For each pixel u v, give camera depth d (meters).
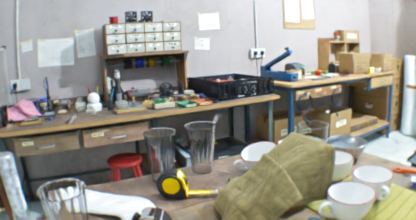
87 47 2.345
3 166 0.756
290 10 3.266
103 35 2.259
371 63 3.270
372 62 3.255
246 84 2.282
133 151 2.631
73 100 2.315
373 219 0.509
